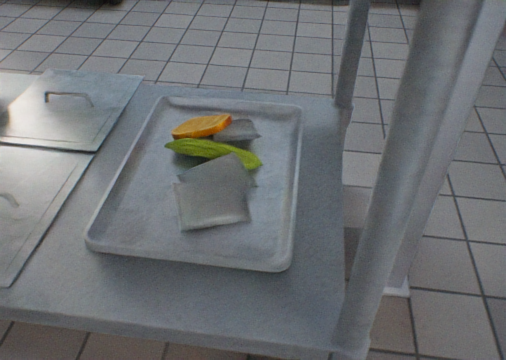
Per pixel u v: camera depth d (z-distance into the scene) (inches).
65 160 35.74
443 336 35.72
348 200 47.31
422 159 15.61
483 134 56.52
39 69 68.18
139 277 27.65
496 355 34.57
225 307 26.13
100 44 74.87
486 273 40.38
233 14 85.14
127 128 39.55
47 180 33.92
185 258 27.34
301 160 36.41
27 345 34.82
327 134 39.15
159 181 33.34
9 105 42.17
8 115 40.55
